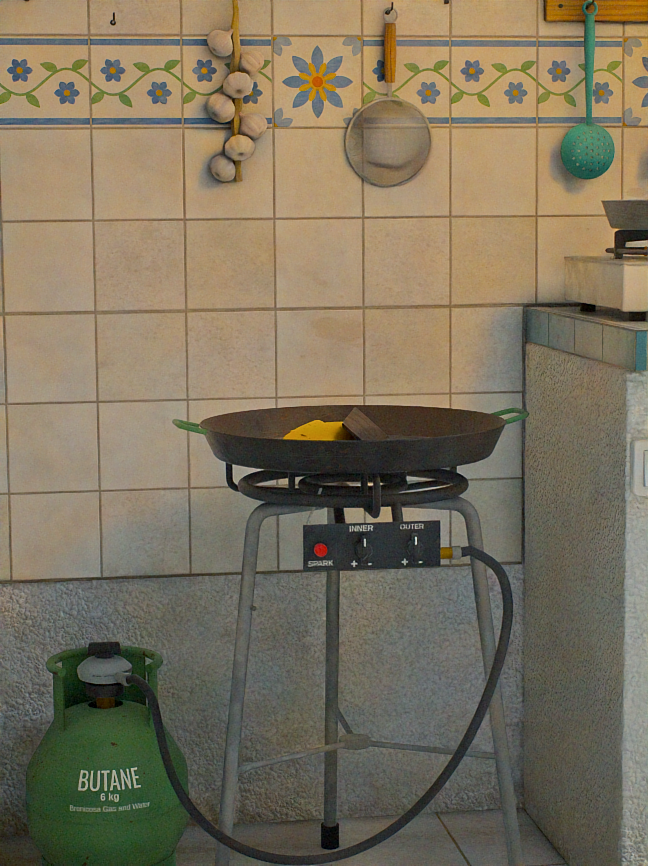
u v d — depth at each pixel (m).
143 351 3.192
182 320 3.196
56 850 2.905
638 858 2.800
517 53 3.226
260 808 3.331
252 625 3.288
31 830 2.947
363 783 3.355
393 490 2.796
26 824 3.272
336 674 3.120
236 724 2.744
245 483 2.809
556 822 3.163
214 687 3.292
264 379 3.229
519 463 3.314
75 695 3.046
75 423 3.190
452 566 3.319
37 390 3.174
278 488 2.899
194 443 3.224
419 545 2.558
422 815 3.362
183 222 3.177
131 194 3.158
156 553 3.237
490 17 3.212
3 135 3.115
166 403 3.208
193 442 3.223
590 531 2.917
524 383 3.310
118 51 3.126
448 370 3.275
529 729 3.328
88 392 3.187
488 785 3.389
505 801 2.811
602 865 2.900
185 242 3.182
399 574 3.318
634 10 3.228
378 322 3.246
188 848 3.201
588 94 3.207
